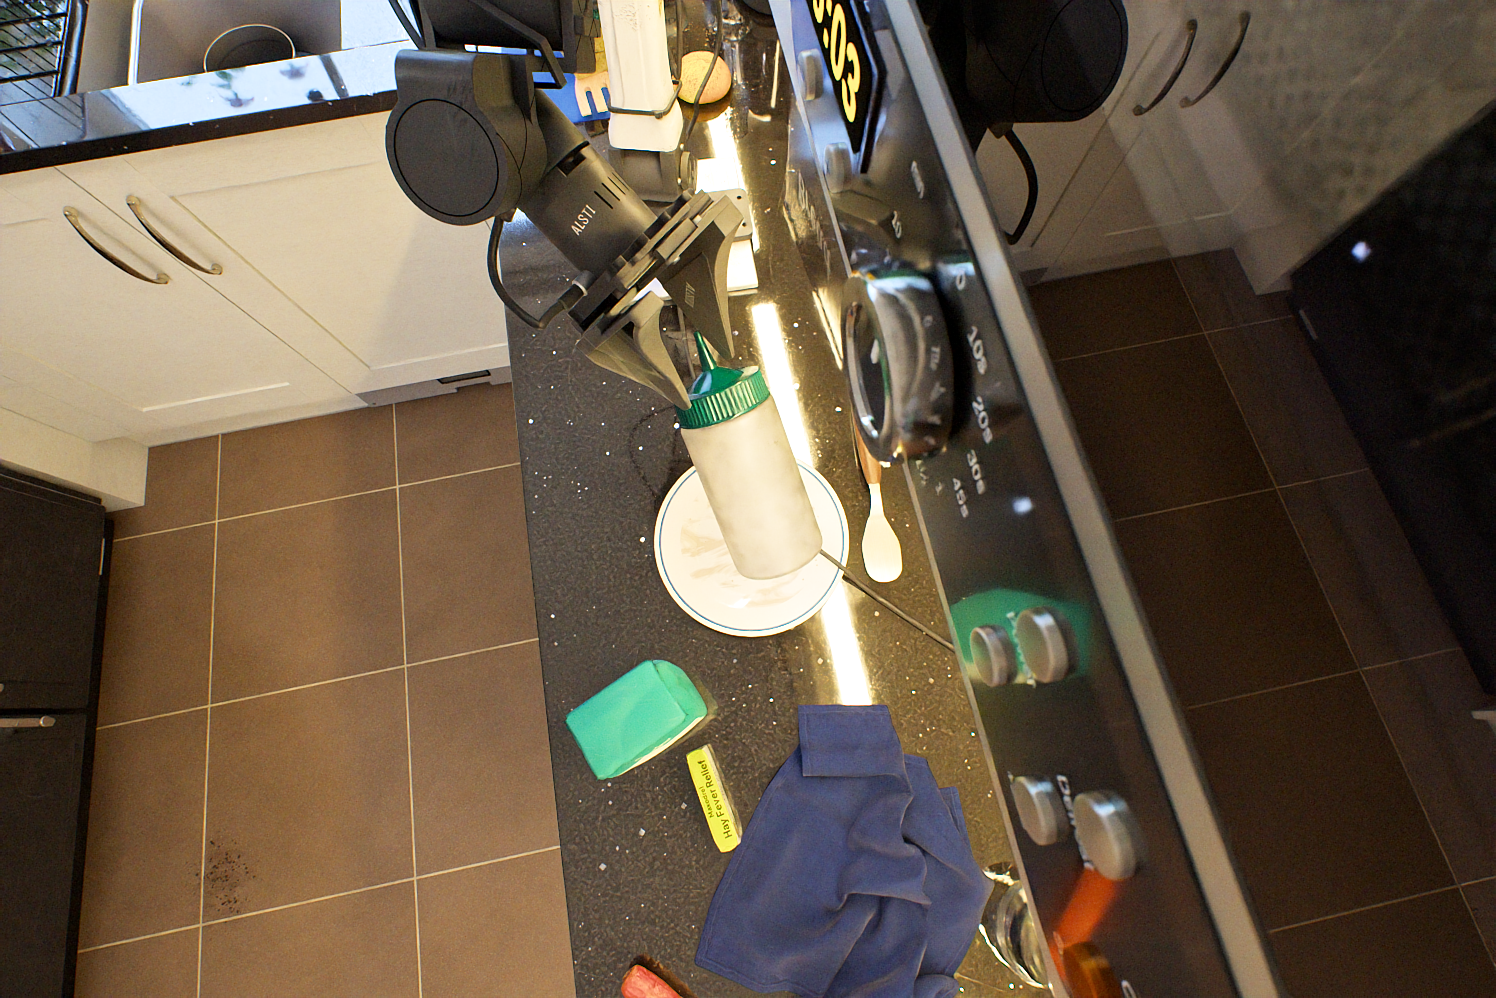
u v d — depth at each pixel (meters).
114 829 1.455
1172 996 0.111
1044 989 0.578
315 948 1.384
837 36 0.183
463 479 1.690
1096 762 0.122
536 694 1.531
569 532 0.705
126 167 0.942
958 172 0.133
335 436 1.728
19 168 0.886
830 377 0.756
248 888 1.418
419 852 1.436
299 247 1.151
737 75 0.891
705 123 0.867
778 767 0.634
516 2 0.325
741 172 0.843
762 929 0.588
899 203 0.166
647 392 0.752
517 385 0.757
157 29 1.043
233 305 1.239
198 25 1.102
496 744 1.500
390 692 1.536
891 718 0.646
